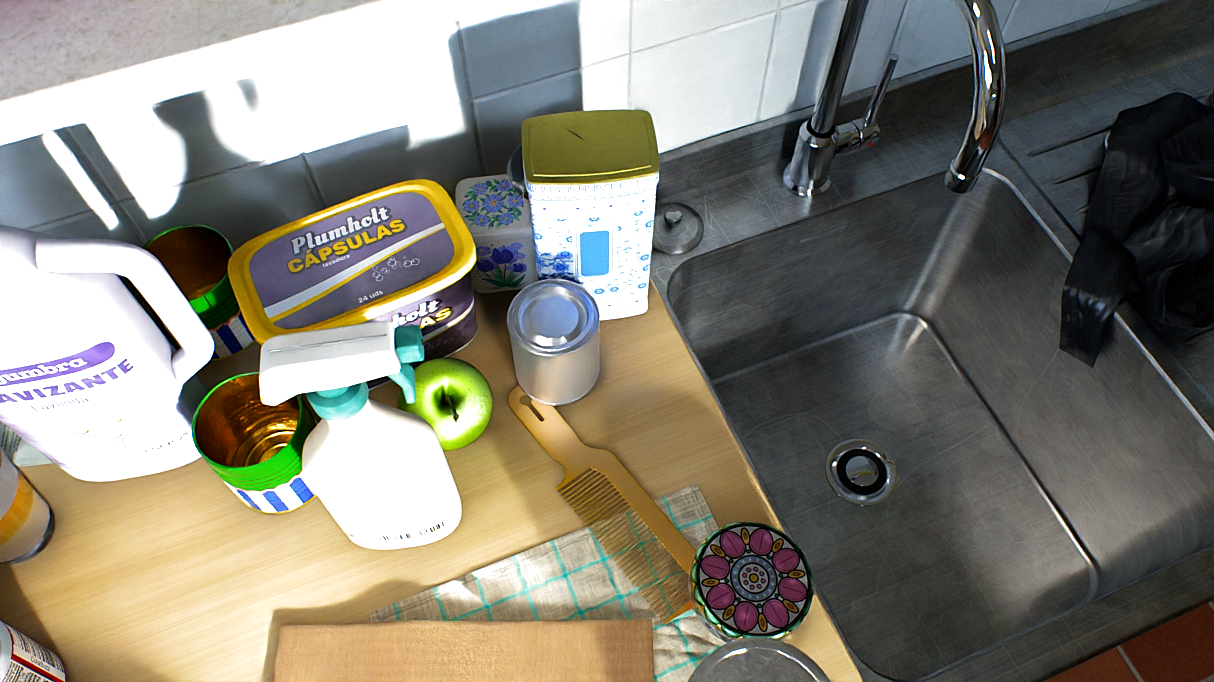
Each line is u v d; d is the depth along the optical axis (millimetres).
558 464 776
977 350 1207
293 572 730
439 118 834
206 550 738
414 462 626
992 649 798
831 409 1225
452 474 771
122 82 413
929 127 1093
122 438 708
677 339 837
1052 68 1134
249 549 739
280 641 699
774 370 1254
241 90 729
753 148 1028
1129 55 1154
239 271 728
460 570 731
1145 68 1146
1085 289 981
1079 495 1108
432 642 695
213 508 756
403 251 740
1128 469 1018
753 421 1216
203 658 697
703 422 796
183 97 714
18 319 576
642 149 681
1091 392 1035
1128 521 1044
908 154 1073
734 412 1222
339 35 437
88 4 429
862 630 1083
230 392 731
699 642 704
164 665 695
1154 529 1009
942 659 1068
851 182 1052
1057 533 1143
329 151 814
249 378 726
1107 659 1670
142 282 606
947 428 1212
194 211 810
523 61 817
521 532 747
